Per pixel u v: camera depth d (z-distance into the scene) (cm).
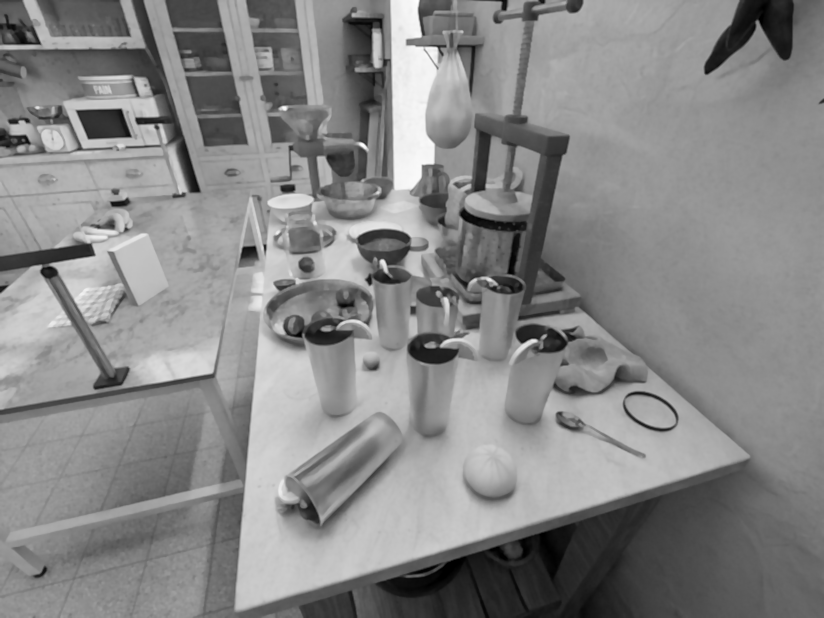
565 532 114.7
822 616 53.8
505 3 106.6
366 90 293.7
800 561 55.6
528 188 110.3
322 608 58.4
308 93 248.3
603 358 74.2
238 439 112.8
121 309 118.1
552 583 99.8
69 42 213.6
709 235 61.8
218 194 215.2
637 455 58.2
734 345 60.5
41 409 88.5
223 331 111.3
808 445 52.6
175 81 227.1
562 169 94.6
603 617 102.1
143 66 251.7
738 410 61.4
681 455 58.4
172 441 162.4
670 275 69.8
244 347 214.7
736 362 60.6
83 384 91.2
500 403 67.1
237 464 116.1
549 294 89.6
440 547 47.4
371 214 146.1
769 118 51.5
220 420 105.0
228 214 188.3
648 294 75.2
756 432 59.1
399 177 270.9
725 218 59.0
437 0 127.3
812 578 54.4
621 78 73.8
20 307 118.9
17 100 244.2
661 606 83.6
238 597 42.9
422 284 97.5
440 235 129.3
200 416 173.7
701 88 59.6
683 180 64.7
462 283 93.4
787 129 49.8
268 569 45.3
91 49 230.9
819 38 45.4
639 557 88.1
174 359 98.8
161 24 211.9
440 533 48.8
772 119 51.2
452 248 105.7
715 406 65.0
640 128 71.4
